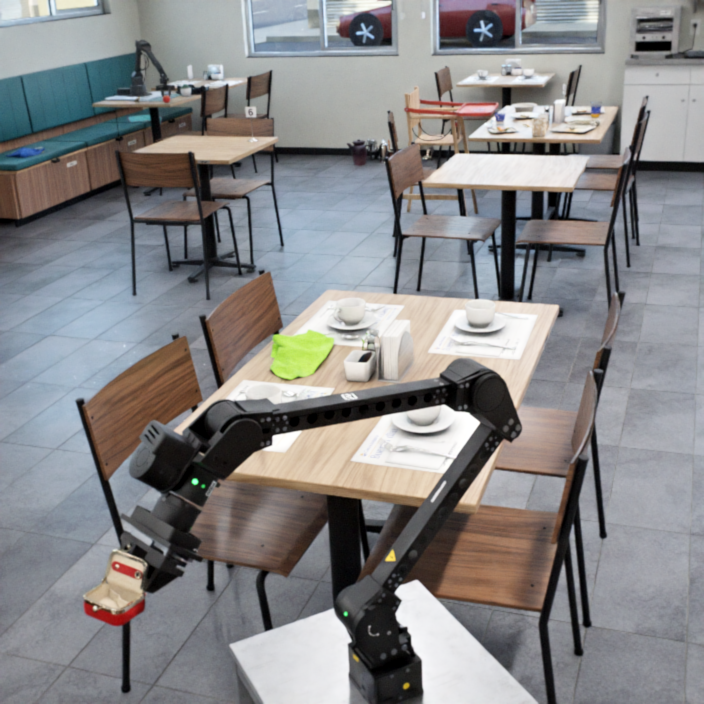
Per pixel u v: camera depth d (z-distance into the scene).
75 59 8.572
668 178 7.838
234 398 2.449
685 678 2.530
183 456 1.250
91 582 3.034
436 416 2.227
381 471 2.073
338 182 8.215
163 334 5.032
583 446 1.982
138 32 9.491
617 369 4.374
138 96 7.956
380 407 1.426
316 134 9.328
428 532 1.515
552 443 2.799
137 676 2.624
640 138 5.620
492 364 2.581
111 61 9.003
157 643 2.748
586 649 2.648
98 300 5.588
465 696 1.556
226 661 2.665
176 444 1.241
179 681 2.599
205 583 3.003
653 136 7.940
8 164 7.081
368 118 9.106
